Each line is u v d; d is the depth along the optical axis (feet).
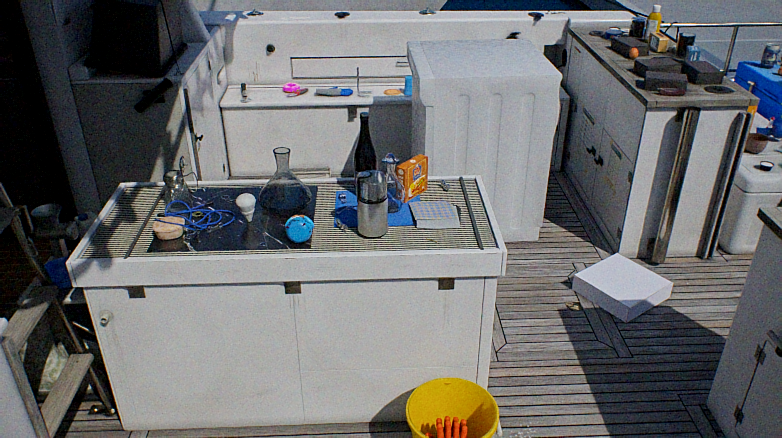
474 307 6.970
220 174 12.518
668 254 10.713
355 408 7.621
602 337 9.037
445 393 7.222
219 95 12.574
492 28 13.020
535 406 7.950
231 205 7.428
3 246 11.061
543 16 13.052
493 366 8.548
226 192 7.697
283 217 7.193
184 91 10.090
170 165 10.672
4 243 11.142
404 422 7.739
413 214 7.146
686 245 10.640
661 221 10.120
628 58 11.069
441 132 10.064
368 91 12.874
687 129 9.315
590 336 9.054
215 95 12.276
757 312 6.868
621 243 10.568
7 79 10.022
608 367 8.527
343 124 12.845
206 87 11.579
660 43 11.239
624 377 8.370
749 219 10.446
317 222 7.109
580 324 9.280
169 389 7.356
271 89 13.102
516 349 8.831
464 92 9.777
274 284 6.716
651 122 9.552
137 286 6.594
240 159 13.118
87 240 6.770
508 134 10.167
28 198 10.859
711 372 8.444
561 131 13.029
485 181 10.552
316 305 6.869
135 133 10.377
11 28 9.342
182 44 11.265
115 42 9.808
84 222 7.487
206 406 7.507
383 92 12.936
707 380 8.321
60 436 7.570
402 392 7.529
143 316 6.844
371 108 12.708
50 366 7.879
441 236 6.856
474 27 12.995
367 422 7.740
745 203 10.319
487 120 10.026
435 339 7.163
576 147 12.708
